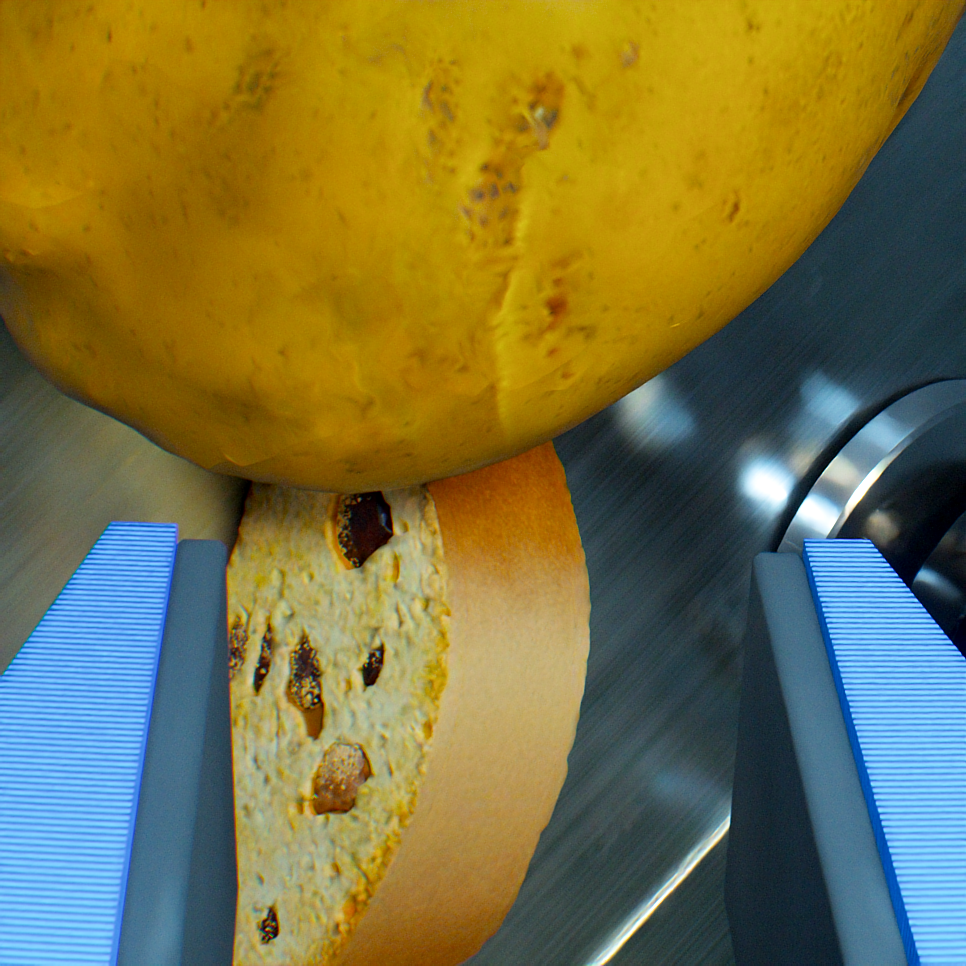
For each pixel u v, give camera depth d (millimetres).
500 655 256
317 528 261
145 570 94
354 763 257
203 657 90
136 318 193
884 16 196
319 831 258
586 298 192
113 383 199
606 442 312
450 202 185
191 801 83
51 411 244
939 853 83
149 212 189
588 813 338
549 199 186
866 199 334
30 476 245
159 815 81
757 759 99
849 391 347
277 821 262
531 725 261
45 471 246
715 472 331
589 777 335
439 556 251
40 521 248
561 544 266
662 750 345
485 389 193
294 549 263
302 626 262
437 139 184
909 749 89
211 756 90
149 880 78
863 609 97
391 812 252
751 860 100
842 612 97
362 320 188
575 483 310
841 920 81
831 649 95
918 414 351
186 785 83
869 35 195
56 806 80
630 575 326
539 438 204
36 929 74
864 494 344
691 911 364
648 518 324
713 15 185
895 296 347
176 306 191
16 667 87
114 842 78
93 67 186
